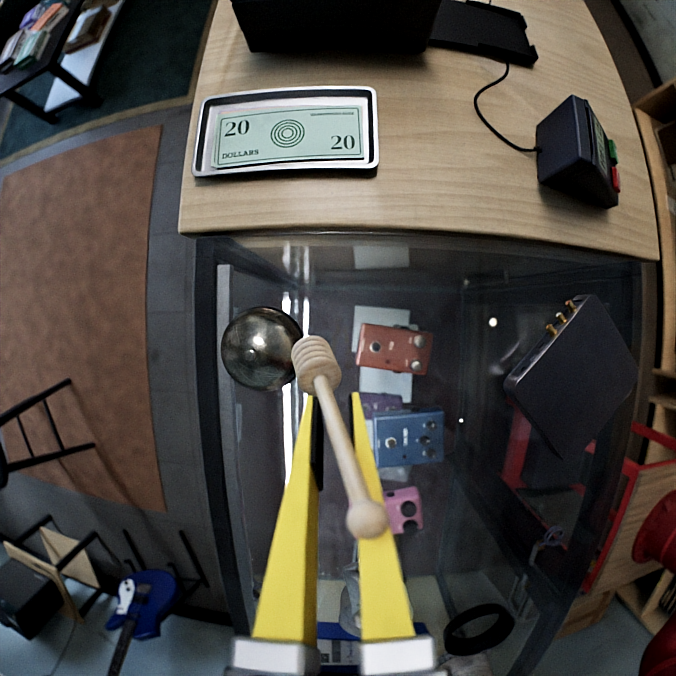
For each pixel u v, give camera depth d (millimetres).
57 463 1390
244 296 1314
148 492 1386
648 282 1277
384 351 585
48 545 1306
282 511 111
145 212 1289
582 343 331
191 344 1332
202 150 349
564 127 276
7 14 873
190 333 1328
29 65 738
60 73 872
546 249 405
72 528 1427
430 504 1201
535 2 321
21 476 1412
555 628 414
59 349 1341
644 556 528
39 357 1347
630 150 342
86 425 1367
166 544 1411
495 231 358
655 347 1302
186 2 1186
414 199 357
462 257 537
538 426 339
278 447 1358
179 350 1334
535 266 572
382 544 98
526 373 335
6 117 1235
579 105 252
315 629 95
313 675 79
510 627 374
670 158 1079
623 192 348
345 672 408
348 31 301
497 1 325
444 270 734
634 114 1159
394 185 356
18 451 1395
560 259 468
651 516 523
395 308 1149
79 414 1364
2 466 821
